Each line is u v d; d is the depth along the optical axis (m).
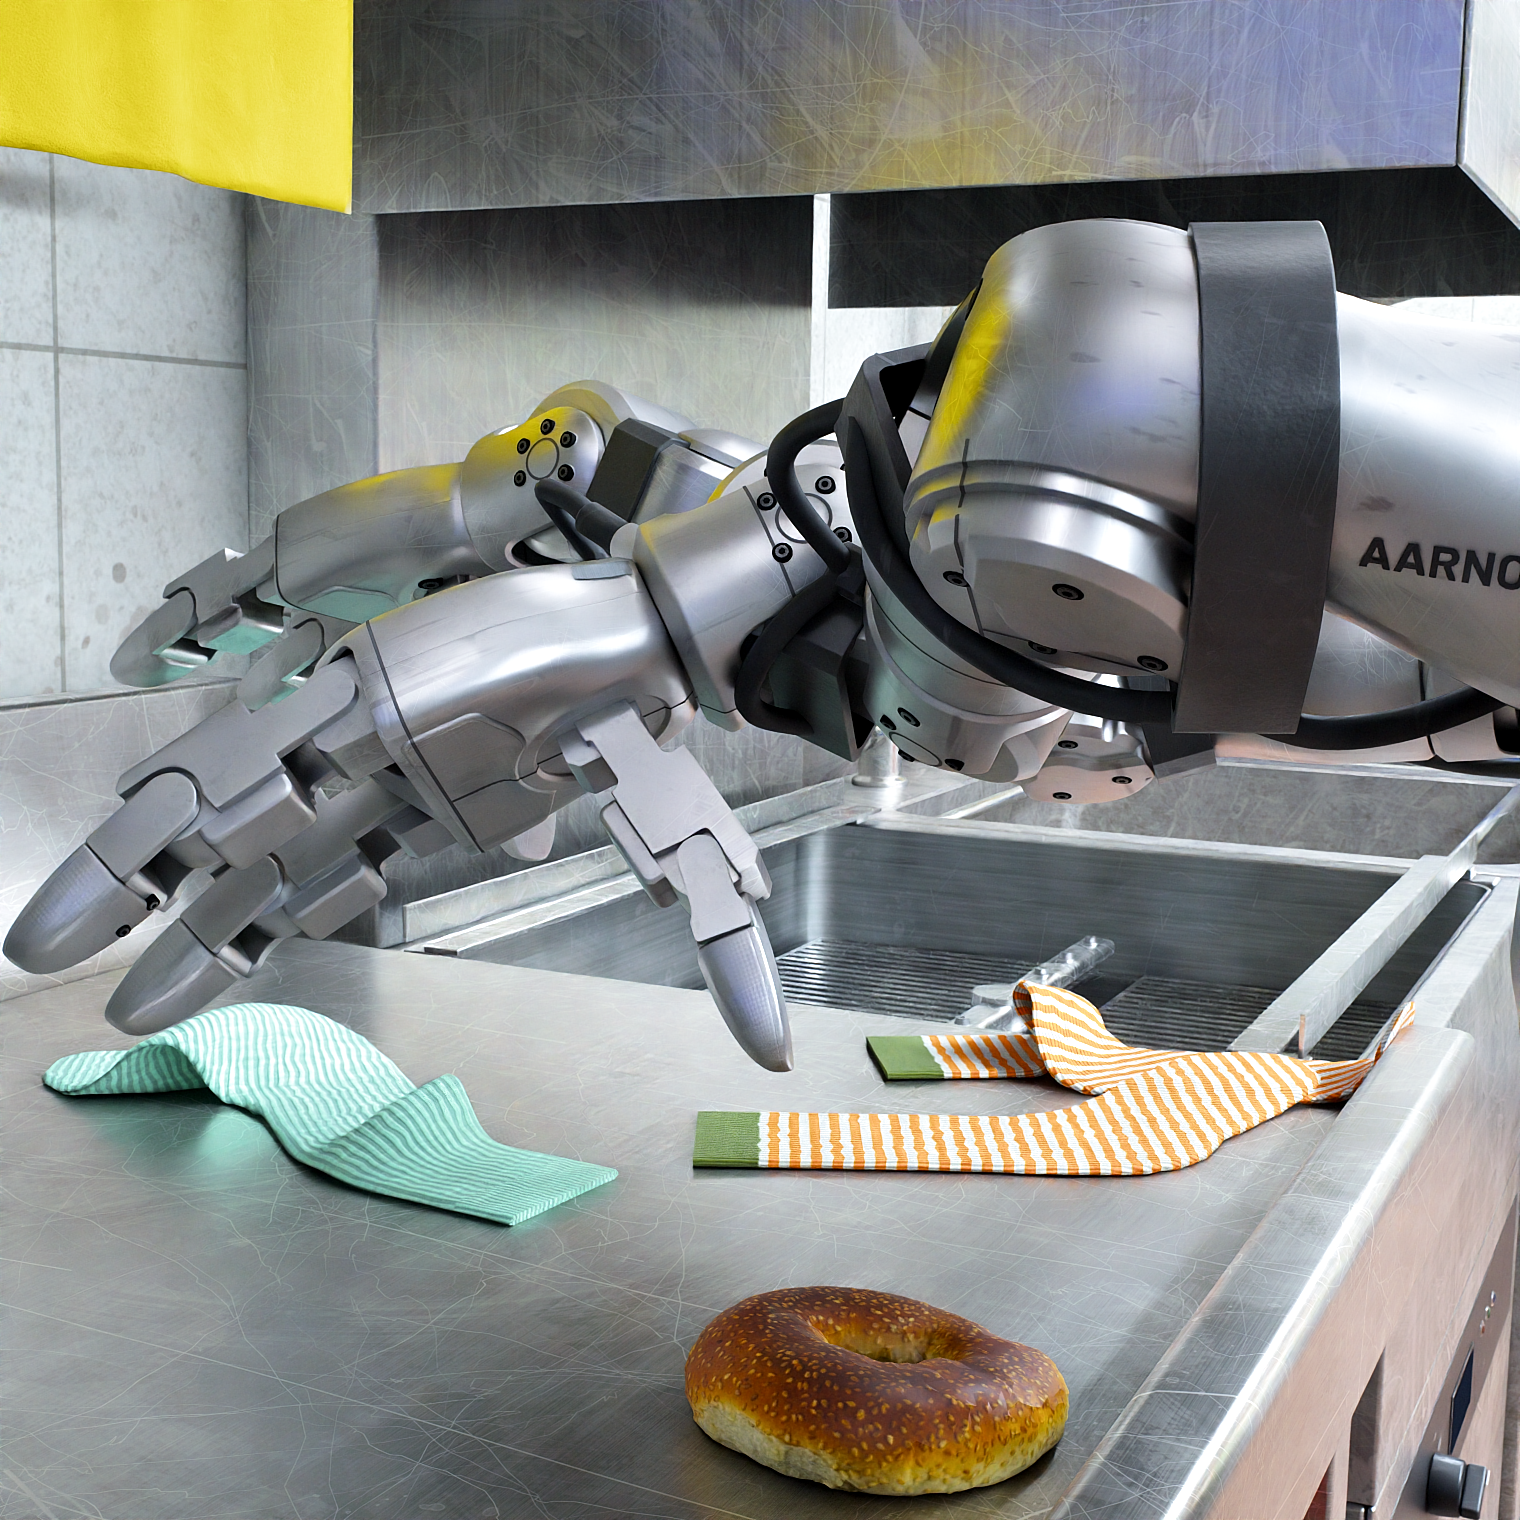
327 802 0.556
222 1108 0.906
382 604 0.718
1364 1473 1.023
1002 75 1.025
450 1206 0.782
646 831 0.510
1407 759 0.677
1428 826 2.178
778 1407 0.572
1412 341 0.351
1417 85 0.945
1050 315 0.362
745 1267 0.734
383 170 1.181
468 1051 1.004
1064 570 0.360
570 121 1.128
